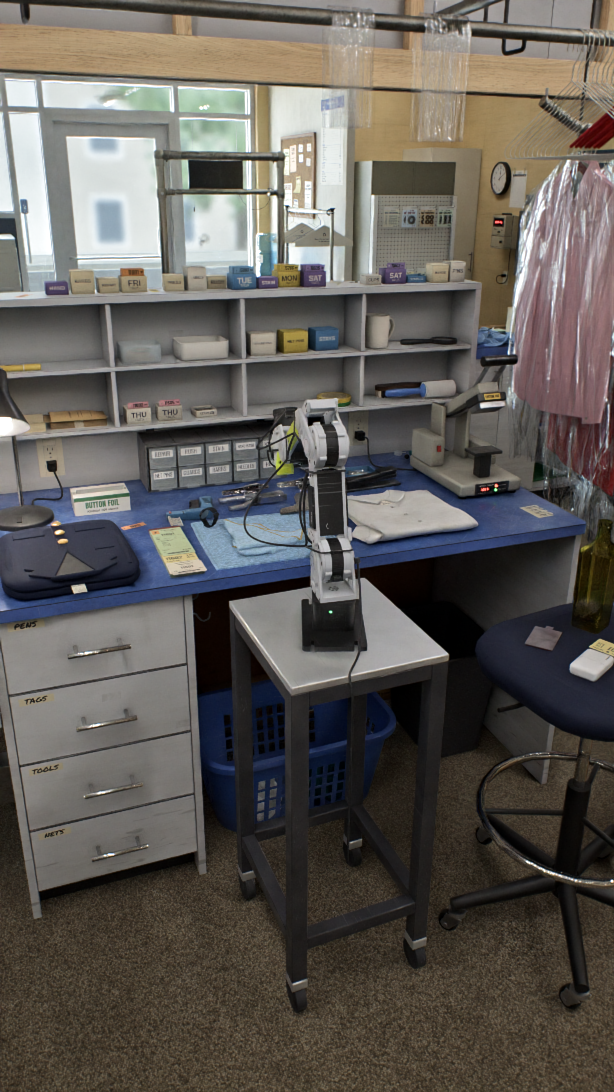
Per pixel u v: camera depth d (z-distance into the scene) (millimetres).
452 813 2464
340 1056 1774
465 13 1735
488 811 1996
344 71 2162
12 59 1903
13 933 2060
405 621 1781
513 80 2326
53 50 1924
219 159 3820
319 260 6502
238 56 2063
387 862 2010
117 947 2024
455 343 2636
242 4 1483
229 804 2321
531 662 1777
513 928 2083
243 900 2160
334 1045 1797
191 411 2477
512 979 1949
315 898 2167
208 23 2048
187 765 2095
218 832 2386
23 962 1984
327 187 6178
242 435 2494
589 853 2146
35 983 1932
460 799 2520
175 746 2062
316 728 2705
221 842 2350
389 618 1793
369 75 2187
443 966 1981
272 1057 1771
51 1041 1801
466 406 2438
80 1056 1771
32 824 2000
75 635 1862
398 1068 1751
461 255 7608
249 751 1991
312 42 2146
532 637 1864
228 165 7236
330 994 1910
